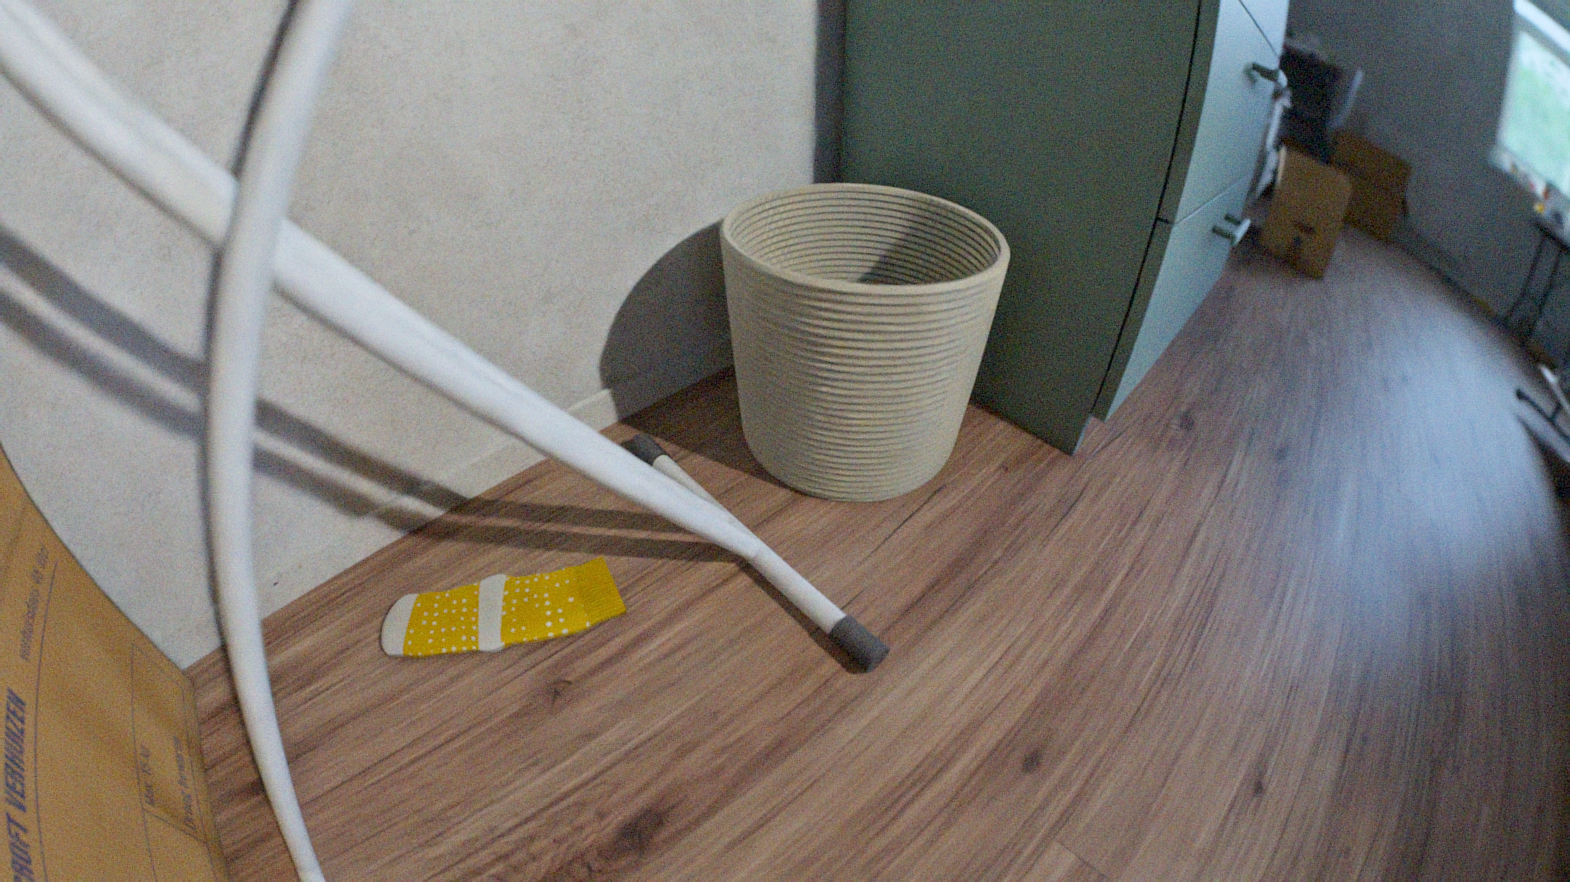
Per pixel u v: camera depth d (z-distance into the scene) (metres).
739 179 0.637
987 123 0.532
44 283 0.170
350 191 0.362
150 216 0.236
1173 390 0.757
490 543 0.546
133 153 0.095
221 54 0.220
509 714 0.413
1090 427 0.689
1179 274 0.560
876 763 0.395
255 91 0.259
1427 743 0.301
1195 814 0.331
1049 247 0.552
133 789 0.186
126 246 0.228
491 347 0.534
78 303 0.206
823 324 0.452
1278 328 0.946
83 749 0.150
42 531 0.193
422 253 0.437
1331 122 1.589
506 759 0.384
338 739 0.369
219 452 0.153
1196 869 0.295
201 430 0.341
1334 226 1.111
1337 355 0.886
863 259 0.673
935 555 0.545
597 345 0.625
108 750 0.180
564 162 0.487
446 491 0.564
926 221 0.612
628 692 0.437
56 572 0.200
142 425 0.291
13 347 0.156
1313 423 0.707
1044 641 0.469
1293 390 0.774
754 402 0.573
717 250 0.672
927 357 0.474
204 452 0.350
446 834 0.329
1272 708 0.387
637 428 0.681
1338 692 0.381
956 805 0.367
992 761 0.391
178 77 0.201
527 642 0.458
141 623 0.328
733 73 0.551
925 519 0.579
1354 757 0.324
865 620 0.492
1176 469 0.631
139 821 0.171
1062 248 0.540
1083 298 0.548
